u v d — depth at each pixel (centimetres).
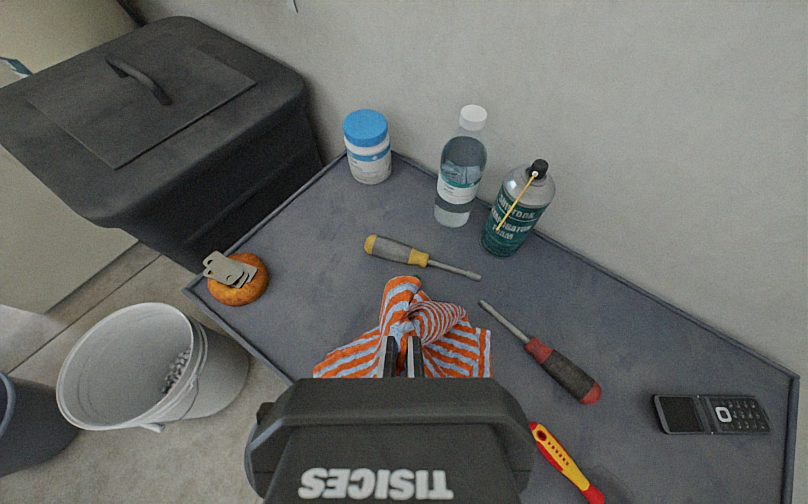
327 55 53.0
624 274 49.5
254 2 54.1
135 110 49.7
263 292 45.3
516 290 47.0
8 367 106.8
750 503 35.4
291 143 61.0
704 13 24.3
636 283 49.4
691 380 41.7
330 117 66.6
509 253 48.0
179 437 99.0
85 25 60.9
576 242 50.6
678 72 27.7
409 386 13.7
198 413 92.9
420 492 9.7
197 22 63.9
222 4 59.9
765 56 24.0
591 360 42.4
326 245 49.4
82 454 95.9
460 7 34.6
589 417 39.0
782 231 32.0
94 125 47.7
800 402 47.4
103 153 45.1
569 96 34.7
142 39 60.3
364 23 43.7
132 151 45.5
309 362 40.9
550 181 36.8
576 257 49.9
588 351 43.0
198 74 54.8
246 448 79.5
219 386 92.7
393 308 22.1
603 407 39.6
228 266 42.6
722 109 27.8
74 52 61.7
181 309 118.9
